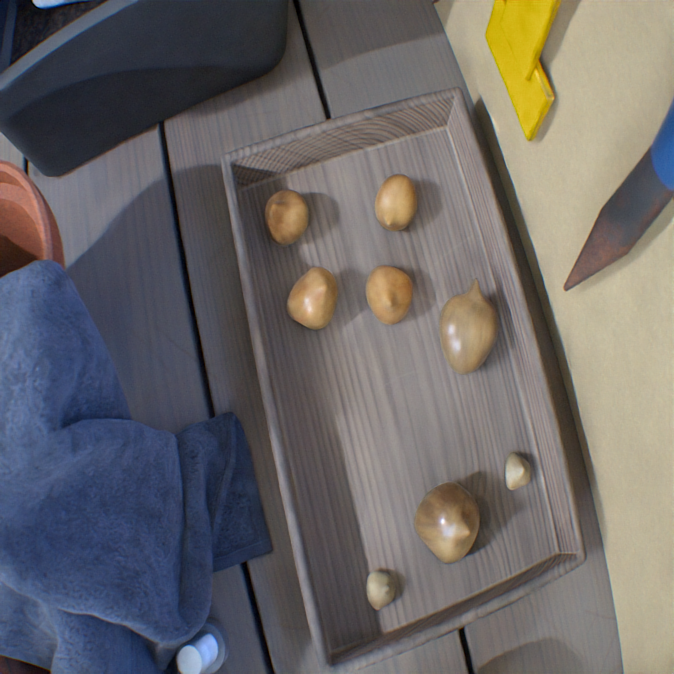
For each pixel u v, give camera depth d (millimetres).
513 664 383
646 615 333
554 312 416
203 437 394
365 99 474
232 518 399
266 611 390
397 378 418
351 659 344
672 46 202
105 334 429
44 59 313
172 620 314
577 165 333
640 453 324
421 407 414
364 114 420
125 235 446
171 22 366
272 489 408
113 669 290
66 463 273
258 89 475
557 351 424
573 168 339
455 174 452
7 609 270
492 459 407
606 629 387
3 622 273
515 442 409
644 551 332
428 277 434
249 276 393
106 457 310
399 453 407
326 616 383
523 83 348
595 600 392
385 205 417
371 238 439
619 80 262
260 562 397
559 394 425
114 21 336
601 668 380
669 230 252
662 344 280
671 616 294
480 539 395
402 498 400
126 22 343
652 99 237
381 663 383
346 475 403
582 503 408
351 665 342
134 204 451
